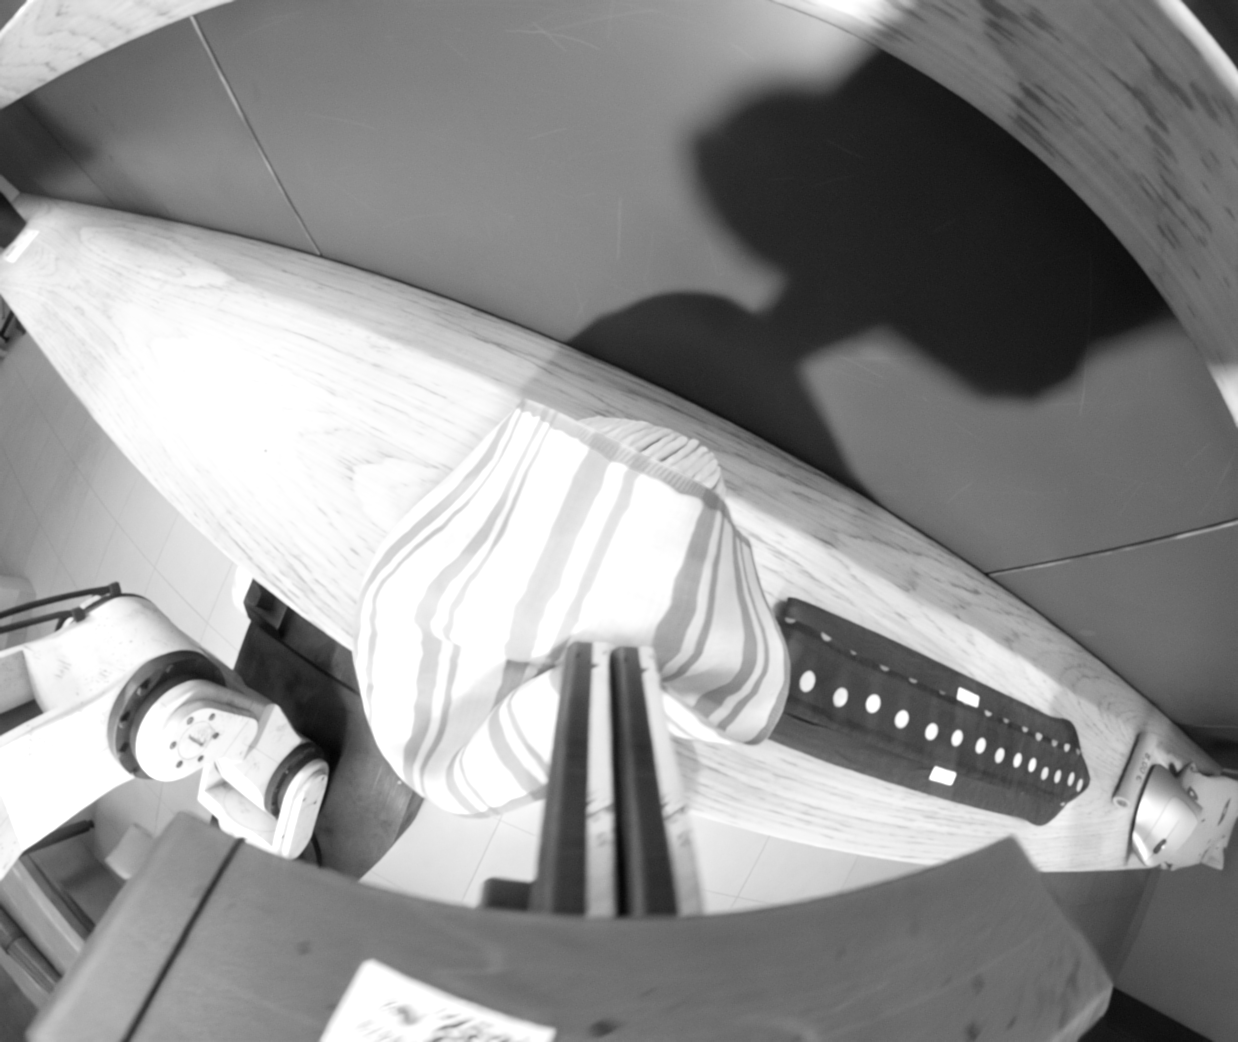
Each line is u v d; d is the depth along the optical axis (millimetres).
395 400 194
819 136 76
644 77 76
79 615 159
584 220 134
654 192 113
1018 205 64
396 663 161
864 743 178
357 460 184
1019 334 95
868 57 51
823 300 127
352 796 553
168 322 176
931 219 82
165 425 164
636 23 60
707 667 128
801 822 179
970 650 217
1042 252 70
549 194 126
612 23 61
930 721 180
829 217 97
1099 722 227
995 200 66
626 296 167
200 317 182
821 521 217
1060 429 113
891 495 213
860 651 188
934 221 82
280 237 197
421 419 194
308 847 492
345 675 585
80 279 159
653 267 145
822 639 168
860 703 176
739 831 802
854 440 188
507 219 144
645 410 215
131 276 174
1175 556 114
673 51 66
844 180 85
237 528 164
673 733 141
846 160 79
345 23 59
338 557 172
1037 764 186
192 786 579
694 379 203
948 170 67
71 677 128
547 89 85
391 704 161
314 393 187
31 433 584
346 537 175
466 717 164
